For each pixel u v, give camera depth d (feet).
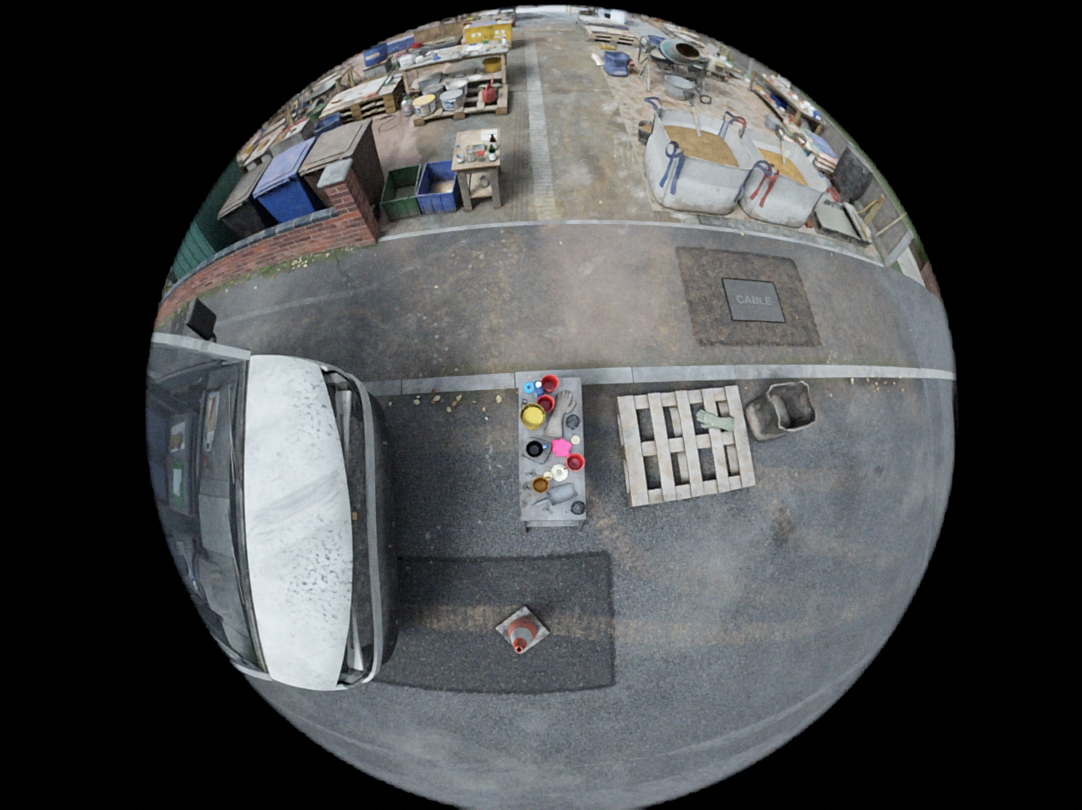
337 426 6.824
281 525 5.461
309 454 6.050
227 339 10.773
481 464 9.948
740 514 9.702
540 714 8.293
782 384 9.048
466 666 8.626
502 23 12.832
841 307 11.459
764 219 11.904
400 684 8.372
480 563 9.338
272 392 5.948
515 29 17.399
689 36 17.358
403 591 9.084
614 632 8.939
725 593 9.174
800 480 9.931
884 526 9.505
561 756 7.874
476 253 11.482
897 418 10.465
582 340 10.813
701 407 10.408
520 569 9.325
